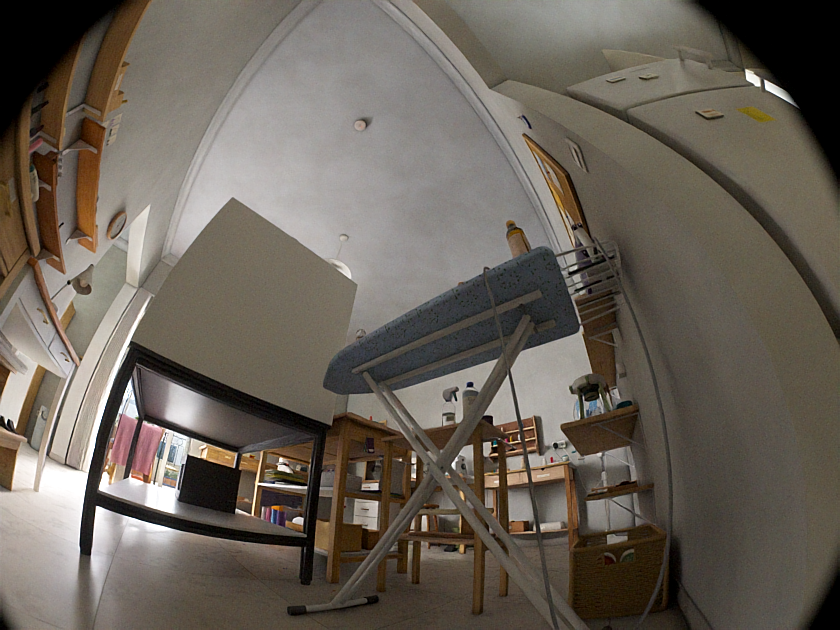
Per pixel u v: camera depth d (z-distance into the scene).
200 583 0.603
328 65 1.252
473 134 1.841
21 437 0.335
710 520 0.266
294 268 1.350
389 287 3.706
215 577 0.712
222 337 0.964
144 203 1.383
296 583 0.921
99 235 0.968
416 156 2.089
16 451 0.306
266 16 0.593
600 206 0.541
